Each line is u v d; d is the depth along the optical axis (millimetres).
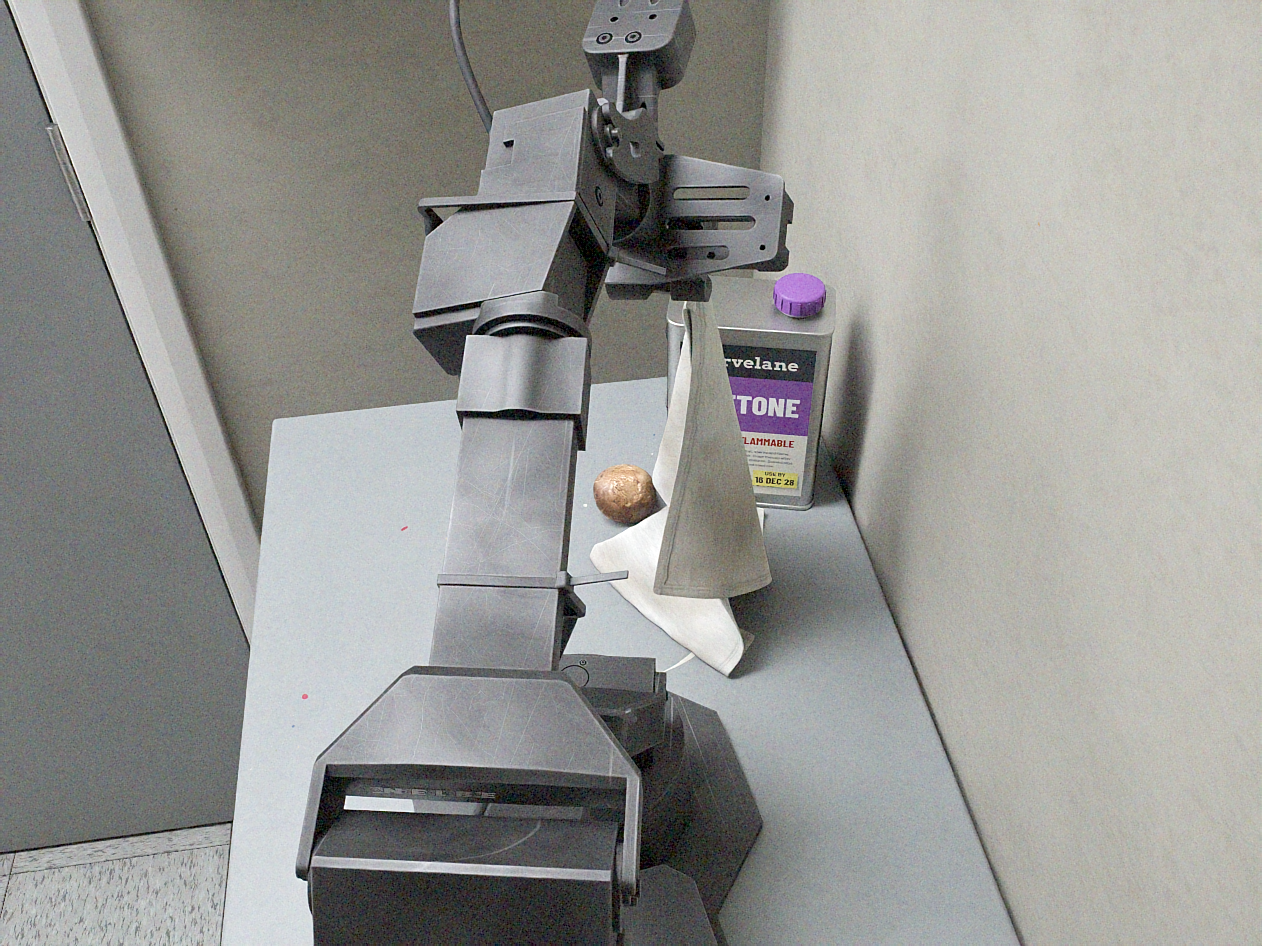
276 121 1052
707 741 792
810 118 959
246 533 1360
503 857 359
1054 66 549
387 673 848
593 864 356
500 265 467
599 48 588
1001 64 604
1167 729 517
